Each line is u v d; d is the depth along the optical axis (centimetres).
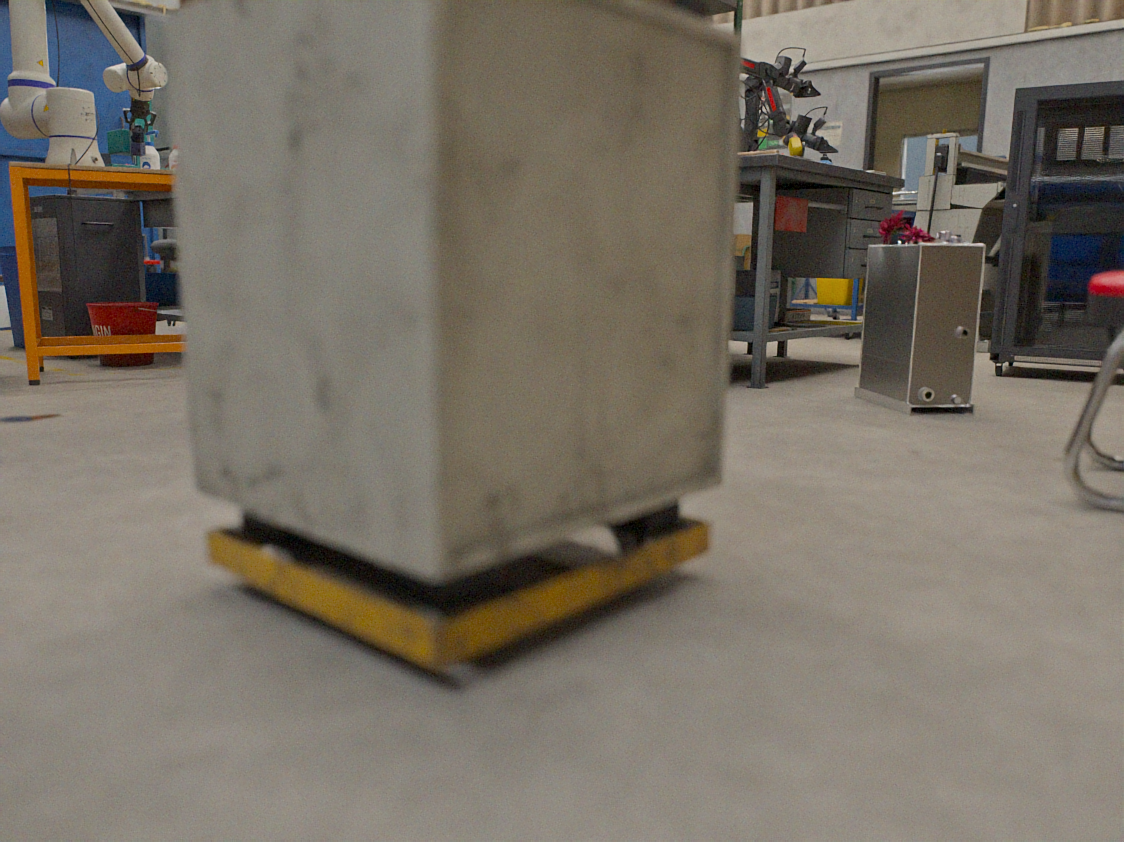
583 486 111.1
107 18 347.8
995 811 78.2
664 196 116.0
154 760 84.5
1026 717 94.6
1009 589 132.1
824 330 375.0
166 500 174.1
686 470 128.3
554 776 82.8
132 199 411.3
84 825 74.7
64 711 93.3
